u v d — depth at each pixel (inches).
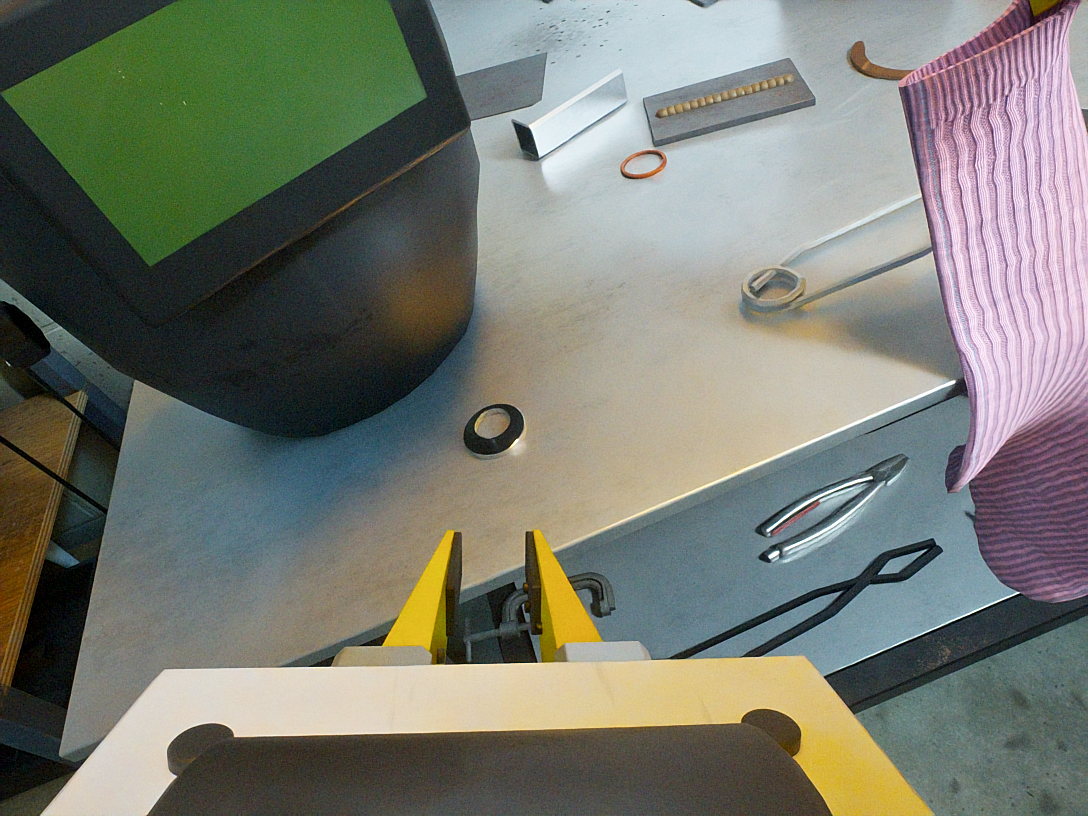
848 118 15.85
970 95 8.79
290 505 12.88
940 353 11.05
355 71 7.93
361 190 8.72
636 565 37.62
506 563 10.81
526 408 12.80
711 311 13.09
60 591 48.75
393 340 12.07
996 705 36.20
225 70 7.17
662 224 15.21
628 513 10.77
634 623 35.56
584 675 3.23
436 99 8.69
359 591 11.23
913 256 11.54
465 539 11.31
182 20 6.74
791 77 17.13
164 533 13.33
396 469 12.73
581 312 14.09
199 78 7.07
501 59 23.57
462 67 24.07
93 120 6.73
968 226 9.69
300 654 10.78
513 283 15.33
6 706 29.46
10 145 6.47
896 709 37.39
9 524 36.19
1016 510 14.82
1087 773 33.34
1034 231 9.72
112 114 6.80
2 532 35.93
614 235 15.44
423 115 8.70
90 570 48.21
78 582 48.64
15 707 29.85
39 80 6.34
